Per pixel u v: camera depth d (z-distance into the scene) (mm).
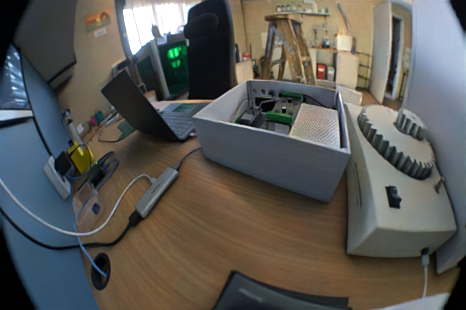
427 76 80
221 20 713
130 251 158
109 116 880
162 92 1217
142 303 101
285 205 199
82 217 198
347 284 94
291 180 203
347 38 2226
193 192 242
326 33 2535
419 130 100
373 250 94
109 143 490
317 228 161
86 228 177
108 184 285
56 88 468
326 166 156
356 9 1716
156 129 354
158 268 144
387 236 74
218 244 170
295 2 2427
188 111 494
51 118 280
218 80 873
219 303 92
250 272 139
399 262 72
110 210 220
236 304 81
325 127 196
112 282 111
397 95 2118
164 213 214
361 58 2360
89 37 645
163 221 202
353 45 2038
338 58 2358
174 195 241
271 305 78
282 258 144
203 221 199
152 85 1194
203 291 124
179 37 1166
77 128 566
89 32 619
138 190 259
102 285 99
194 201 228
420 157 84
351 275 100
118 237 166
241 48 3533
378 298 59
